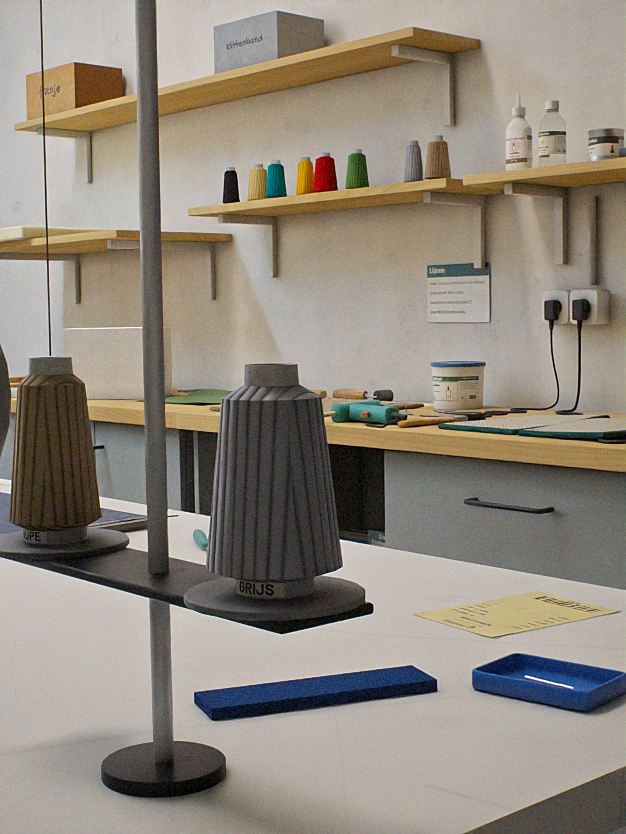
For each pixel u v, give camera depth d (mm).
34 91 4357
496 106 3143
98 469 3469
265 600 618
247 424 609
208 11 3968
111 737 788
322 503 617
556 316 2971
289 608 601
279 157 3761
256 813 665
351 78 3515
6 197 4986
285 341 3794
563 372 3044
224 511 615
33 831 644
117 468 3398
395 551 1388
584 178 2797
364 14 3461
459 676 909
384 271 3468
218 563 617
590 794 704
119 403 3486
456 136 3246
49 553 752
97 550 764
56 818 661
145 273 696
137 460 3325
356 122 3512
